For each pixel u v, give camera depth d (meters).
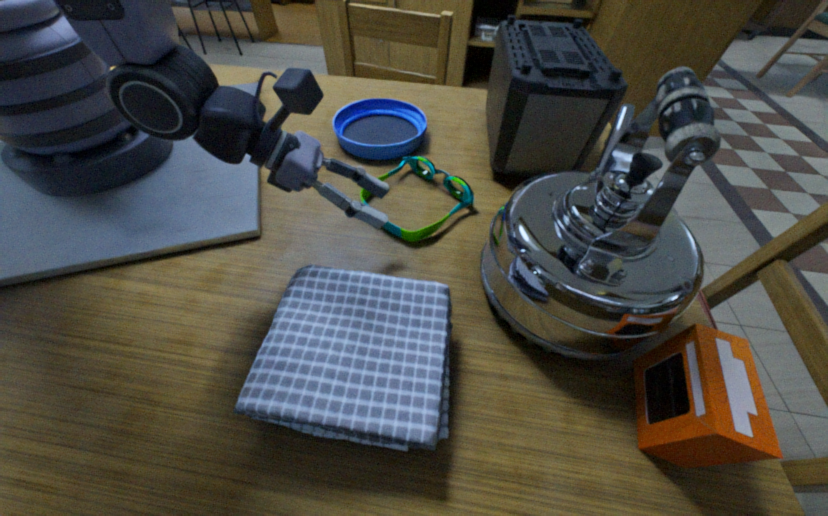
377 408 0.245
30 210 0.440
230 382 0.314
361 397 0.249
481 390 0.315
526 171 0.504
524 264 0.286
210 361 0.327
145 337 0.342
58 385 0.308
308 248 0.427
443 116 0.670
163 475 0.265
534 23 0.557
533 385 0.319
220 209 0.450
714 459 0.243
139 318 0.356
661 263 0.272
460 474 0.270
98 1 0.186
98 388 0.307
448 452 0.280
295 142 0.287
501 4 2.257
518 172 0.509
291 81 0.217
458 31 1.922
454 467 0.273
